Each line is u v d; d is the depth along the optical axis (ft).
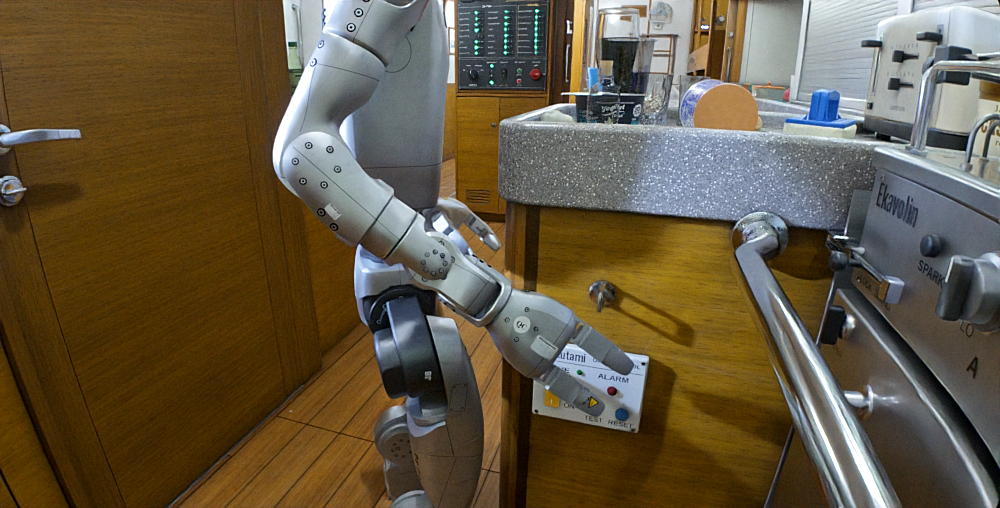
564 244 2.048
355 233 1.473
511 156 1.969
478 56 10.652
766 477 2.097
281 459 4.398
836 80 4.925
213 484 4.062
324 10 1.677
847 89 4.622
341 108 1.444
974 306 0.797
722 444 2.113
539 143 1.897
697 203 1.787
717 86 1.916
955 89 1.840
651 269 1.968
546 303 1.668
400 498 2.432
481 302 1.613
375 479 4.204
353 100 1.452
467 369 1.997
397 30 1.453
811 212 1.670
